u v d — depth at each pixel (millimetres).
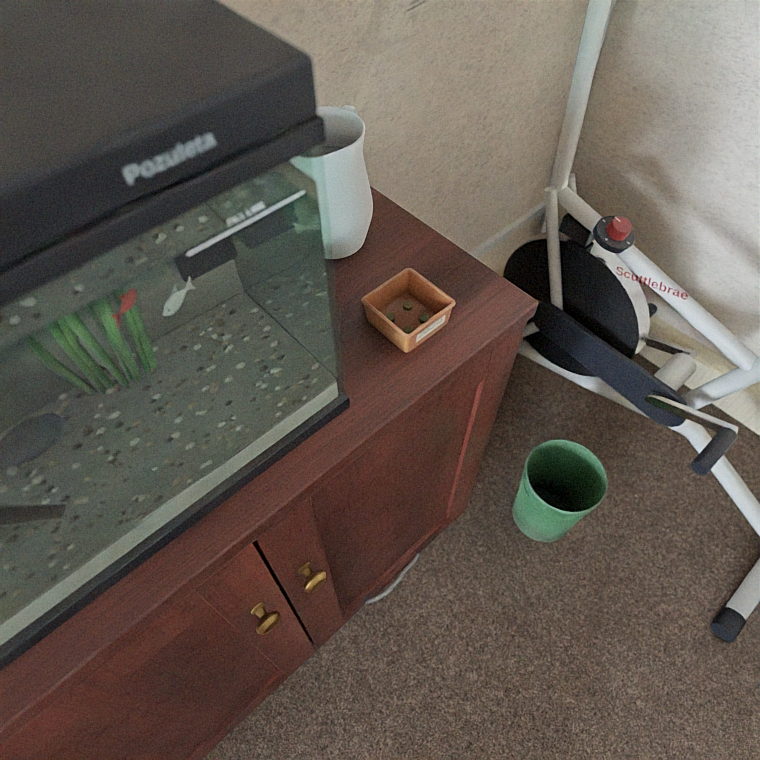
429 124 1000
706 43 1071
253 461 567
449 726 1098
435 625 1203
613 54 1214
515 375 1576
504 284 733
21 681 473
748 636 1187
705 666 1155
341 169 648
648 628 1197
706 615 1211
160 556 533
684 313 1073
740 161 1143
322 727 1098
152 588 516
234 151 317
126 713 645
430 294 688
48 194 262
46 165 257
